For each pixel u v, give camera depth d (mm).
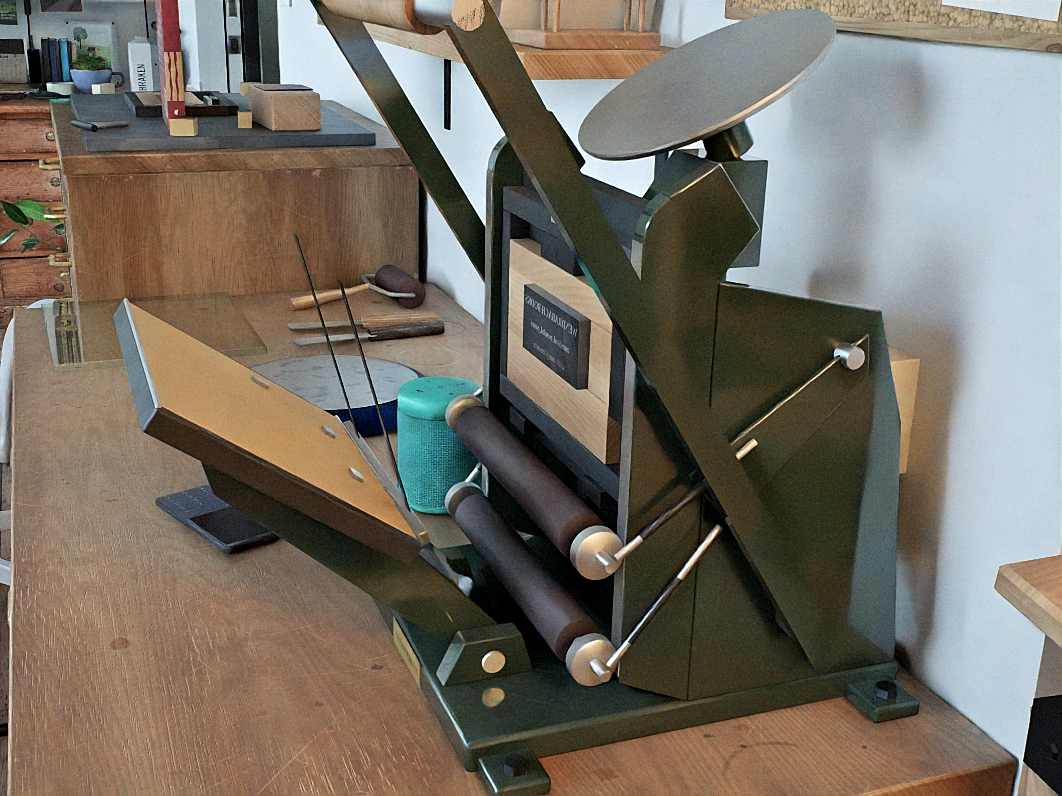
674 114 804
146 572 1019
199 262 1839
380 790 762
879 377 793
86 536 1079
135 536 1081
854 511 821
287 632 935
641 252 707
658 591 785
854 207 921
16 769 773
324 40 2515
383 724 827
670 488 763
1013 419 788
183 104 1844
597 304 790
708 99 797
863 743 821
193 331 1665
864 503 821
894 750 815
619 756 800
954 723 846
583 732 798
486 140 1663
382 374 1422
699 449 724
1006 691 817
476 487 1009
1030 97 750
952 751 815
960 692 861
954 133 814
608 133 833
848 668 862
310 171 1855
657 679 806
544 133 631
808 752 810
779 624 820
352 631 939
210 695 854
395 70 2046
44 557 1040
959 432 836
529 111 625
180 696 852
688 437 719
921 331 863
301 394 1346
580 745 801
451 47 1217
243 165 1818
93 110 2068
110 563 1033
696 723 829
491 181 932
